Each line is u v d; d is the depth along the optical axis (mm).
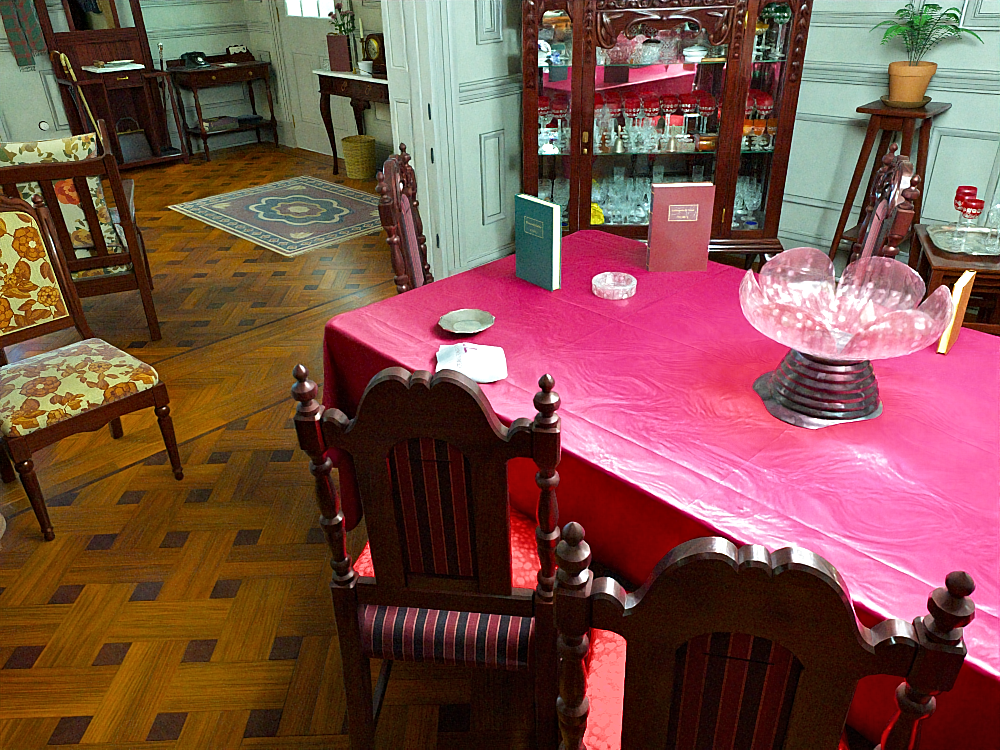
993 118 3575
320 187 6304
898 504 1374
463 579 1477
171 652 2140
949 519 1337
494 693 1989
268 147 7680
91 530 2606
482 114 3910
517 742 1867
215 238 5254
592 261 2471
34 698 2028
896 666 883
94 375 2563
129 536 2572
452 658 1582
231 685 2037
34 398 2444
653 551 1459
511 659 1560
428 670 2058
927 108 3511
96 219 3552
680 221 2302
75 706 2001
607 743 1252
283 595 2313
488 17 3749
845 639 878
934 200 3853
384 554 1464
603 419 1644
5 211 2588
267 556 2464
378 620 1604
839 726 963
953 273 3124
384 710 1955
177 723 1945
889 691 1184
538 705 1584
